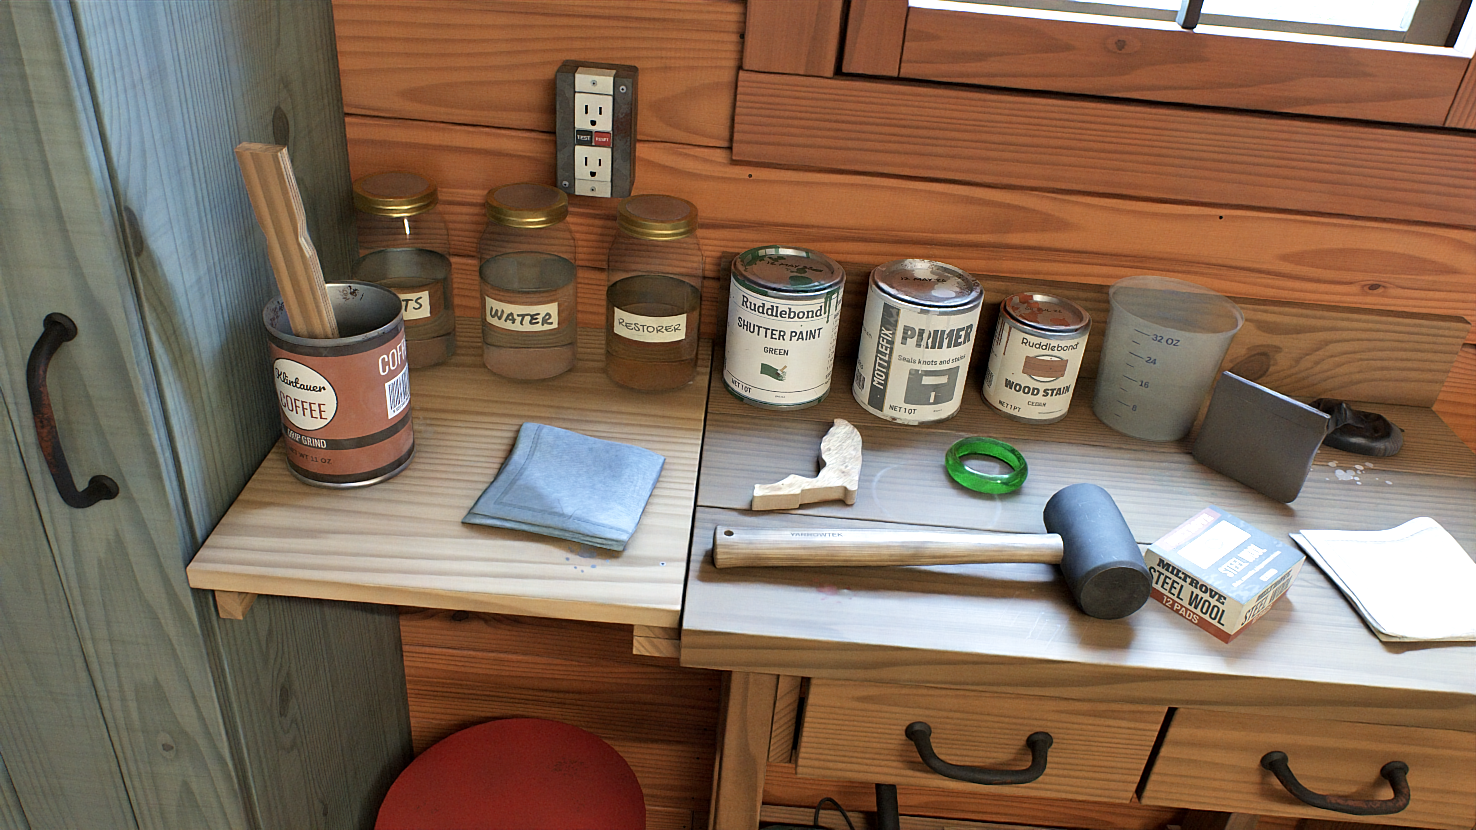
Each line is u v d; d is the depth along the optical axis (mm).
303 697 1085
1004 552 851
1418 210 1061
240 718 941
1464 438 1213
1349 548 925
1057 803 1541
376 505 885
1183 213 1089
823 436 1027
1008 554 851
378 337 850
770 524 906
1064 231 1103
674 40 1018
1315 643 836
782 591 837
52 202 676
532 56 1030
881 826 1384
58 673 887
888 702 858
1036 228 1103
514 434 988
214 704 900
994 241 1111
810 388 1058
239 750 952
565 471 929
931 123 1032
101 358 733
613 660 1427
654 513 906
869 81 1017
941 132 1036
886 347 1029
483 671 1444
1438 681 811
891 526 917
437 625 1405
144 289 731
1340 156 1036
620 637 1406
